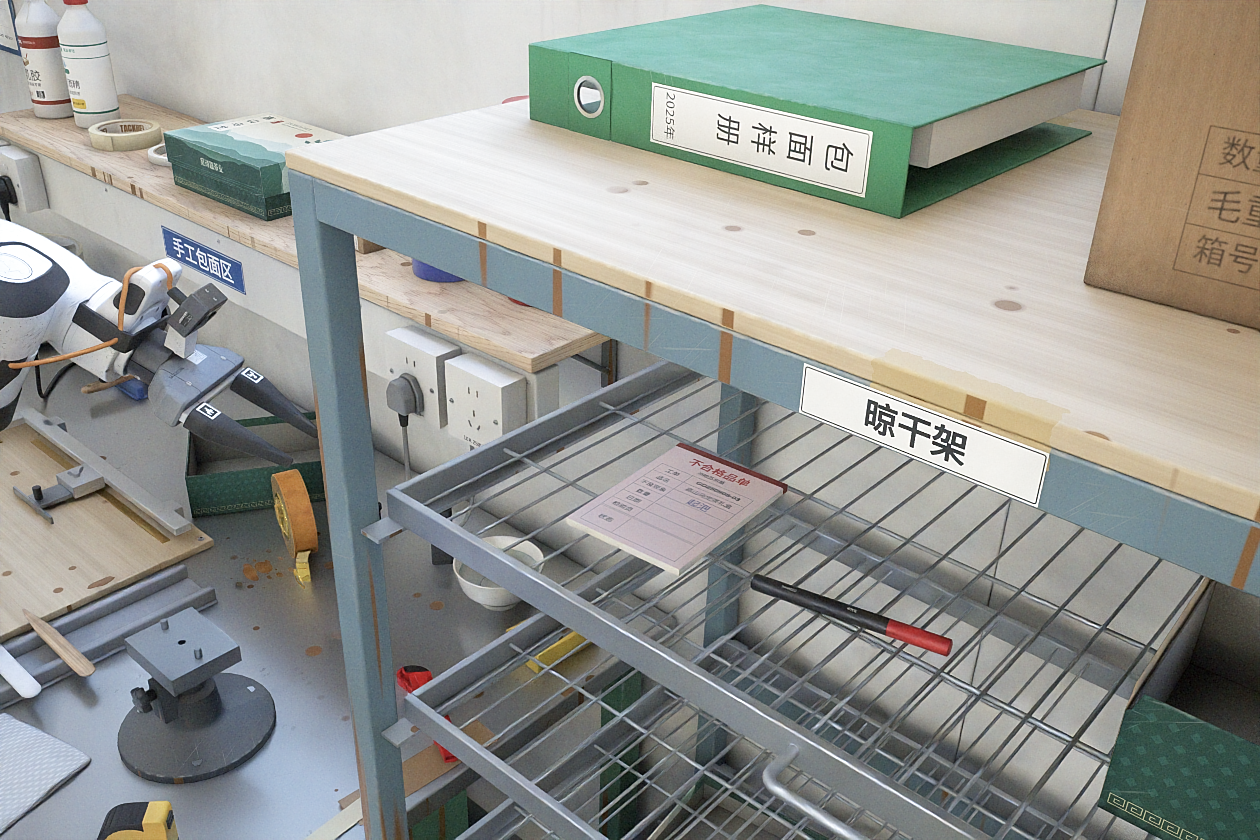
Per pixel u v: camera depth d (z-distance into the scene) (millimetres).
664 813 1443
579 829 882
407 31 1495
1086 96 955
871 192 691
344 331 824
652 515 880
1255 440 457
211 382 1121
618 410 1047
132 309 1078
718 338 571
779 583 800
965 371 504
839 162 698
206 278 1566
